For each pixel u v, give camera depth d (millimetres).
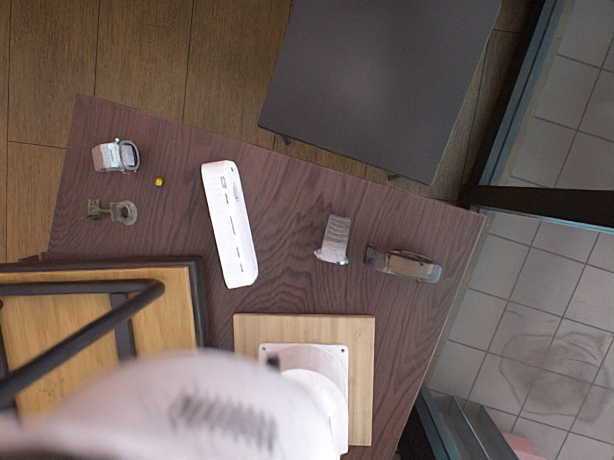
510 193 892
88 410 72
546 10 1042
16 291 497
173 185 526
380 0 737
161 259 520
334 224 482
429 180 785
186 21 1202
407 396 552
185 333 510
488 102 1183
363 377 539
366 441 554
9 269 526
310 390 458
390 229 516
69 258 552
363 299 534
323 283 534
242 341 542
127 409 70
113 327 343
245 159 514
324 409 442
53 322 521
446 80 752
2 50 1253
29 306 519
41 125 1284
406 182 1237
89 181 533
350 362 536
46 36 1237
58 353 268
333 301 537
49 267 521
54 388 537
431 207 508
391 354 544
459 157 1214
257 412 76
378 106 768
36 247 1354
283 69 769
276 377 92
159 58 1225
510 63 1156
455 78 751
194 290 512
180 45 1215
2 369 525
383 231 517
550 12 1042
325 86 769
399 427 561
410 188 1239
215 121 1245
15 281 515
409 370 546
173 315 507
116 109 515
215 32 1202
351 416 549
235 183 491
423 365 543
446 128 767
